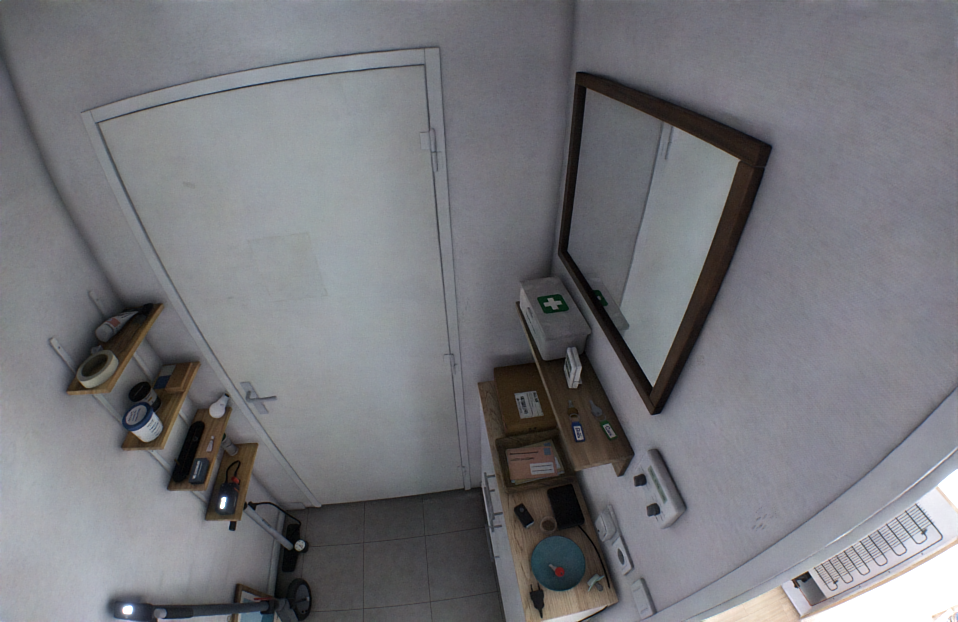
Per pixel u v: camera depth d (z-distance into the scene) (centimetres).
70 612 56.4
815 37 26.6
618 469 79.5
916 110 19.6
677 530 59.3
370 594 161.0
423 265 111.4
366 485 187.3
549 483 106.9
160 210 86.7
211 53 68.4
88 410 81.1
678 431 58.7
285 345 121.5
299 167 88.0
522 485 104.9
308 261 104.2
